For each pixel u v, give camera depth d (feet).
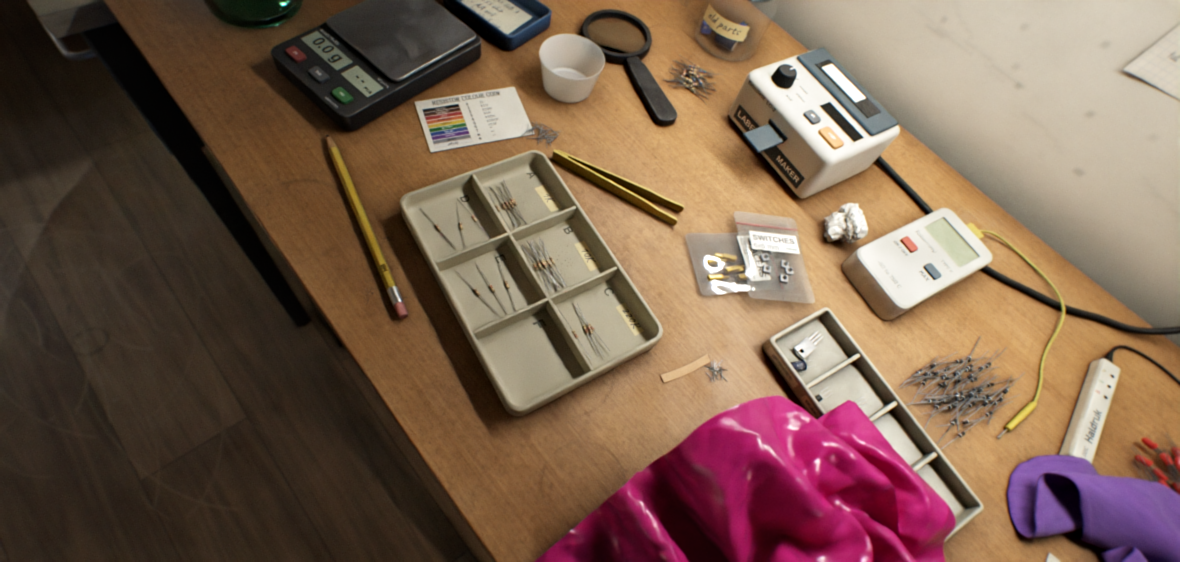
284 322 3.788
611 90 1.712
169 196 4.097
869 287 1.457
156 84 1.997
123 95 4.445
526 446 1.185
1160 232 1.523
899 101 1.868
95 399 3.399
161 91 2.026
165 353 3.581
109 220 3.943
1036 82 1.555
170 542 3.118
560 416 1.225
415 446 1.154
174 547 3.109
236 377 3.577
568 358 1.276
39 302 3.617
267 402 3.534
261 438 3.432
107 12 1.693
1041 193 1.686
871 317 1.466
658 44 1.845
